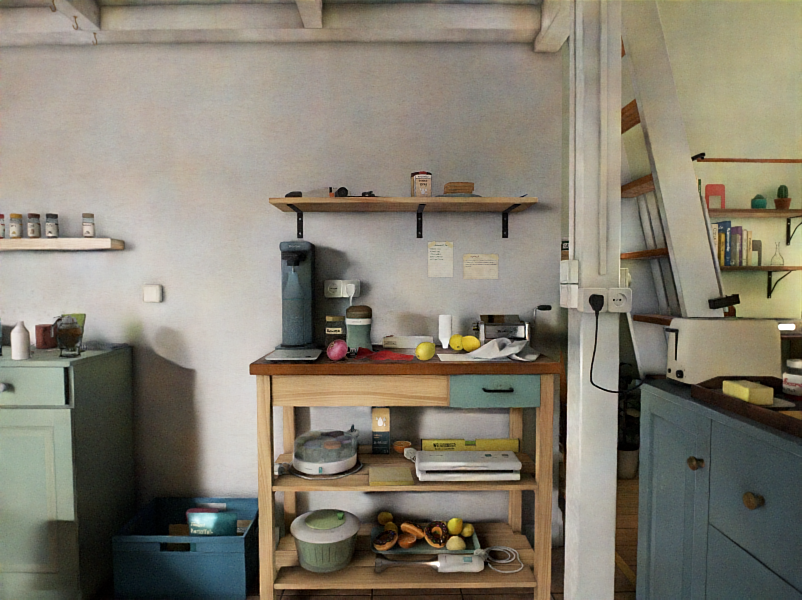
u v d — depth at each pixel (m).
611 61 1.532
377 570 1.786
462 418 2.192
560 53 2.142
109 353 1.974
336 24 2.013
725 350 1.360
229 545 1.831
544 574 1.738
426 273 2.169
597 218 1.548
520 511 2.141
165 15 2.006
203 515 1.902
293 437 2.123
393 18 2.014
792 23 3.210
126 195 2.149
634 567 2.041
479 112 2.148
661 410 1.416
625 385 2.972
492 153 2.154
